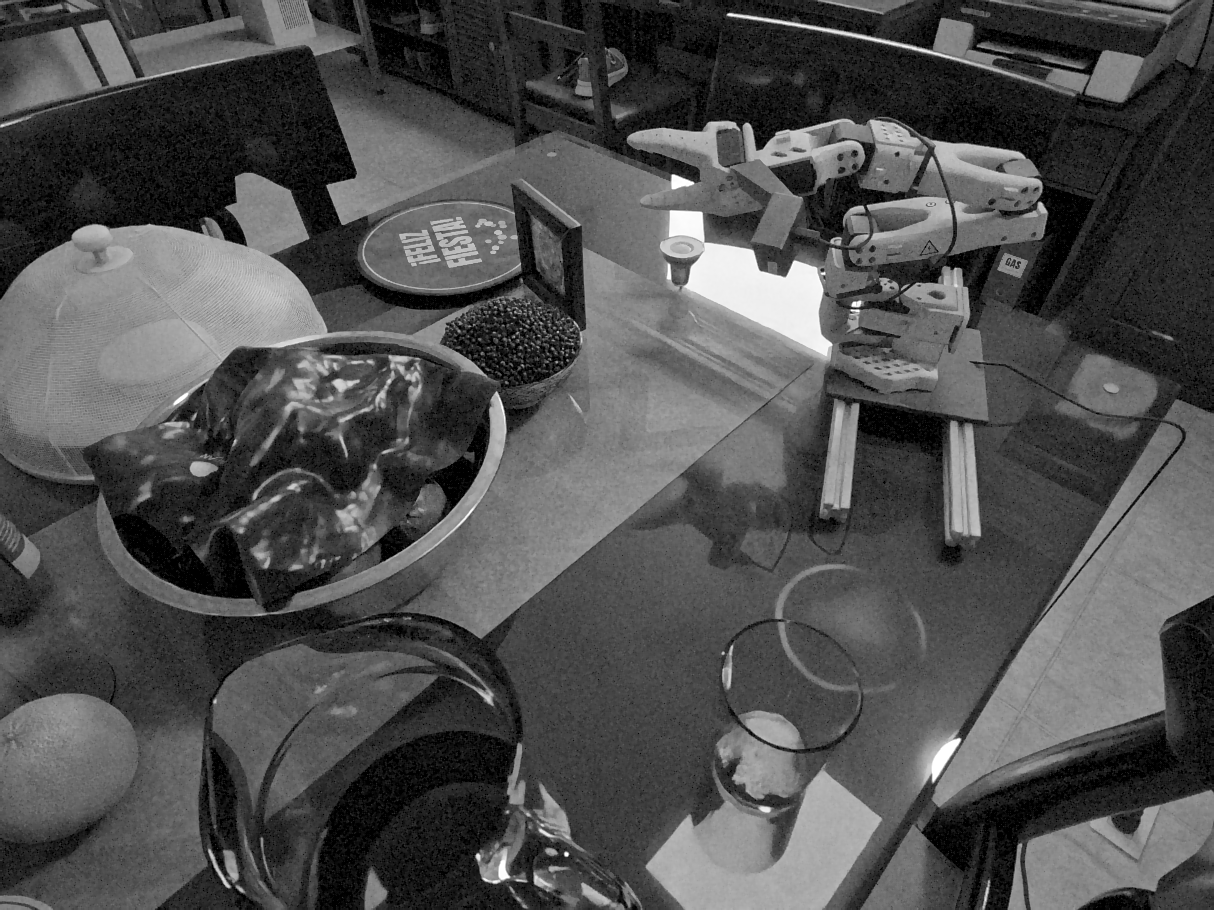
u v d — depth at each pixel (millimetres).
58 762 370
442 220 891
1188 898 343
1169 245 1588
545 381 598
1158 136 1663
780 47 945
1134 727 475
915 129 885
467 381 541
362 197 2601
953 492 551
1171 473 1590
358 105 3251
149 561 446
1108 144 1504
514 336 597
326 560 436
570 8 2468
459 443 527
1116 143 1493
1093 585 1387
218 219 922
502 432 513
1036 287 1982
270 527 414
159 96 833
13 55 1965
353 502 480
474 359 599
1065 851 1061
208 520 441
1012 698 1229
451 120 3108
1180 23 1437
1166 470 1597
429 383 568
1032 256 1779
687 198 584
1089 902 407
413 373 566
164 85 832
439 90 3372
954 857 658
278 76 885
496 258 828
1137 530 1480
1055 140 763
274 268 766
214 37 3249
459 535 524
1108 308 1741
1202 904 333
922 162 508
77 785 374
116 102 809
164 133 849
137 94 819
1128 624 1326
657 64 2737
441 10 2951
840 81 926
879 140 508
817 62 931
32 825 366
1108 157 1516
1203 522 1492
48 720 381
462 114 3155
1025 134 781
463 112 3171
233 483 444
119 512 448
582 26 2542
